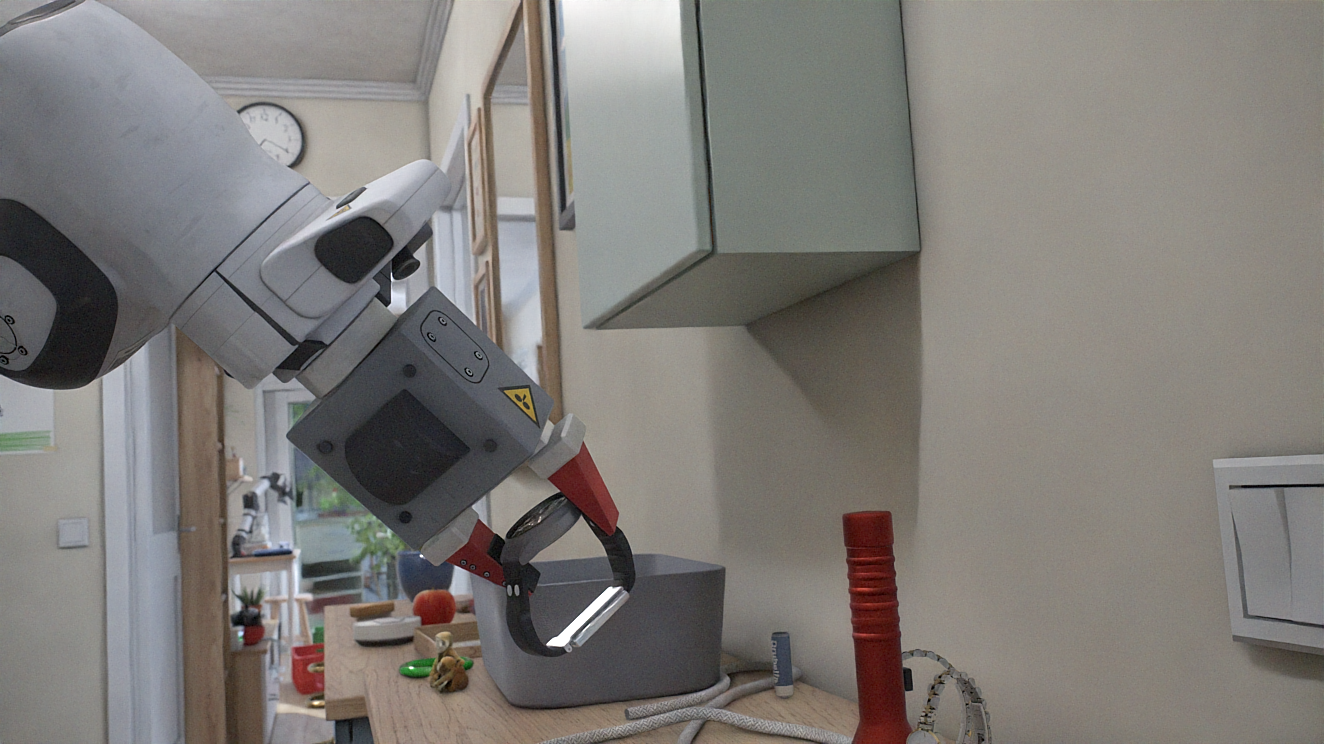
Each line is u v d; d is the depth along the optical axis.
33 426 3.670
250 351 0.511
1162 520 0.585
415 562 2.580
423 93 4.089
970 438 0.755
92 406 3.723
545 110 2.075
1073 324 0.648
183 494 4.780
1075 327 0.647
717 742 0.794
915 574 0.832
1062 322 0.658
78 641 3.642
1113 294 0.615
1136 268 0.597
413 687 1.102
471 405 0.530
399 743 0.857
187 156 0.492
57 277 0.505
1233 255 0.534
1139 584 0.604
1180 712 0.578
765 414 1.101
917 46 0.803
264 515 8.314
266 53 3.718
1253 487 0.521
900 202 0.806
